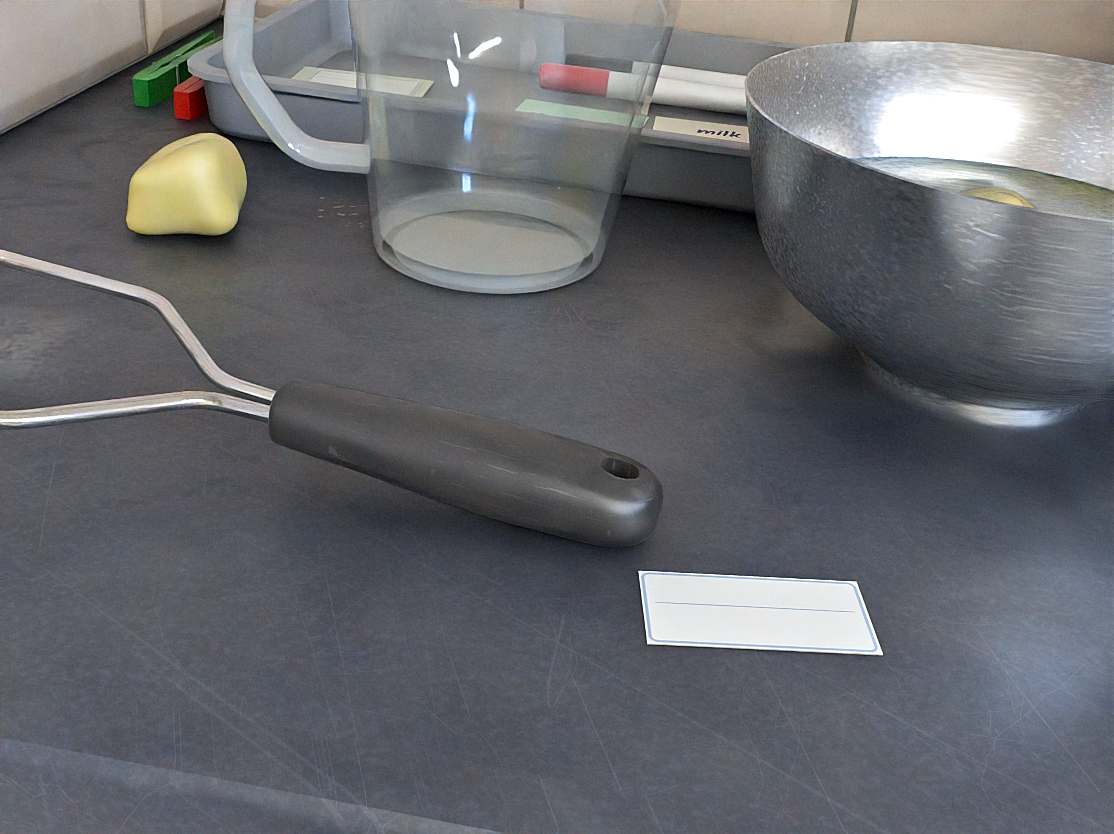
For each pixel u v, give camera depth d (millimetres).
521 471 342
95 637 305
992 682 316
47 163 575
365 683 298
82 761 273
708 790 278
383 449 349
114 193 550
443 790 272
